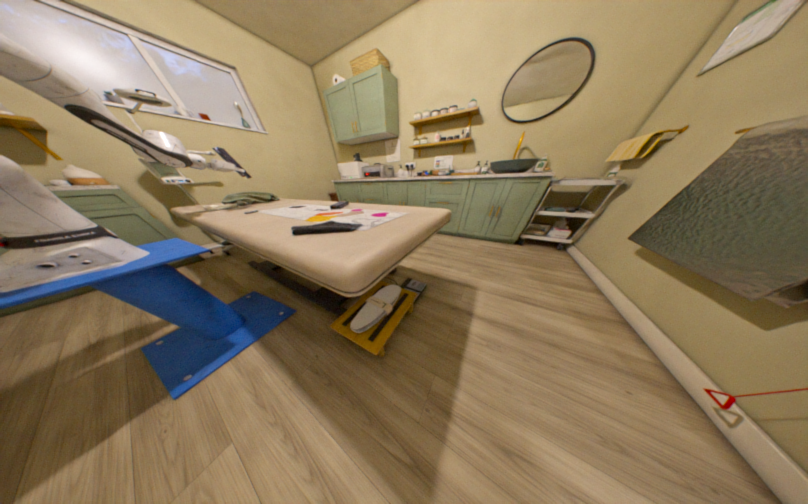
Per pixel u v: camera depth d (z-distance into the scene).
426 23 1.329
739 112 0.637
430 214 0.642
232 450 0.420
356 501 0.349
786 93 0.536
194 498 0.357
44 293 0.337
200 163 0.741
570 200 1.544
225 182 1.669
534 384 0.535
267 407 0.499
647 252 0.786
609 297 0.882
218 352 0.657
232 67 1.500
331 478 0.377
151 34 1.151
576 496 0.347
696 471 0.372
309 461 0.400
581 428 0.439
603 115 1.179
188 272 1.287
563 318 0.777
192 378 0.571
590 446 0.410
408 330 0.739
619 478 0.366
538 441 0.420
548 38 1.105
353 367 0.599
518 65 1.231
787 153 0.432
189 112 1.405
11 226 0.343
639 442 0.414
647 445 0.409
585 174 1.396
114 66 1.104
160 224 1.201
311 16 1.374
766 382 0.399
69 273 0.397
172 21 1.186
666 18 0.897
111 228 1.052
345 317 0.647
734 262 0.454
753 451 0.378
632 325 0.722
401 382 0.550
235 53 1.469
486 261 1.319
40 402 0.527
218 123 1.501
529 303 0.874
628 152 1.035
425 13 1.301
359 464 0.394
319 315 0.836
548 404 0.487
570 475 0.371
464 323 0.766
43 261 0.372
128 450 0.425
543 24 1.084
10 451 0.429
